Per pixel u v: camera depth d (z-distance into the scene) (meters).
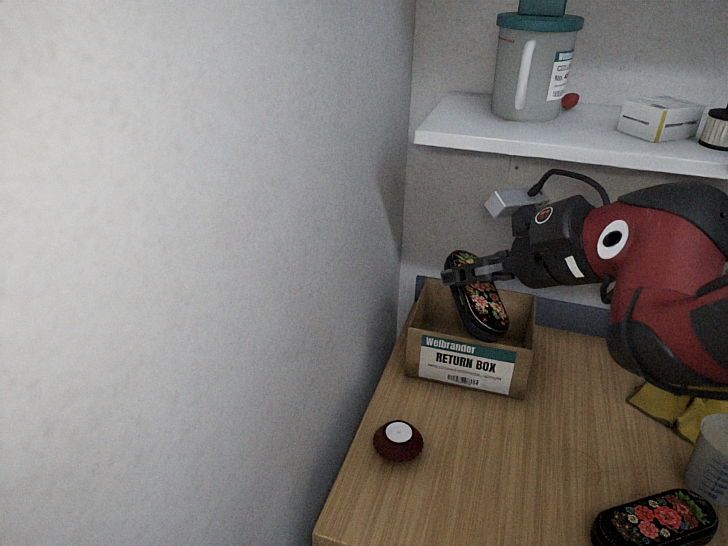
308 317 0.643
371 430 0.818
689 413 0.819
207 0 0.353
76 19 0.260
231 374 0.479
